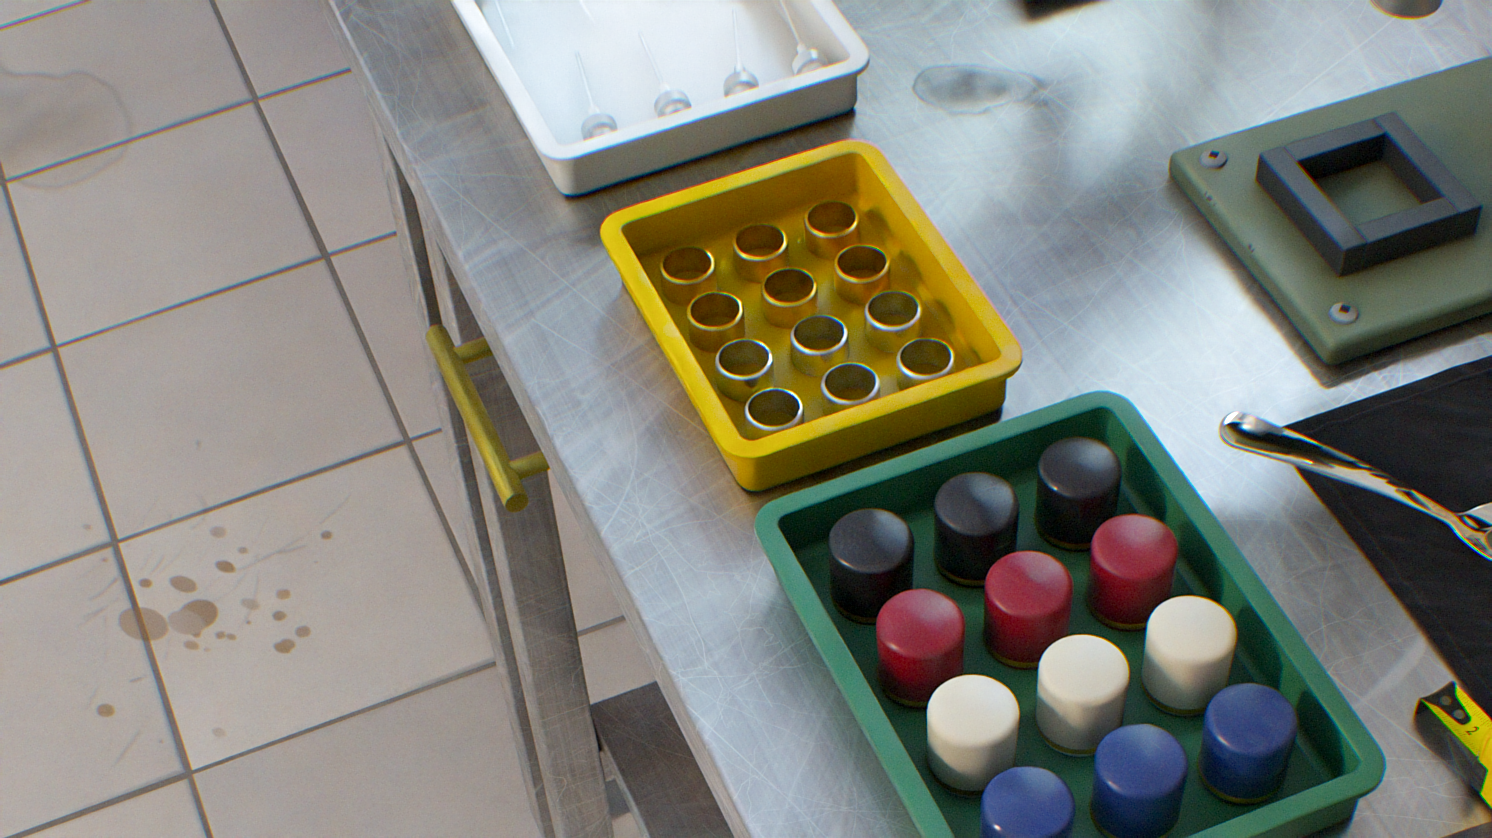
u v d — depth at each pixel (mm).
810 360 931
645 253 981
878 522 846
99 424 2239
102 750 2006
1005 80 1045
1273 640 815
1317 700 797
